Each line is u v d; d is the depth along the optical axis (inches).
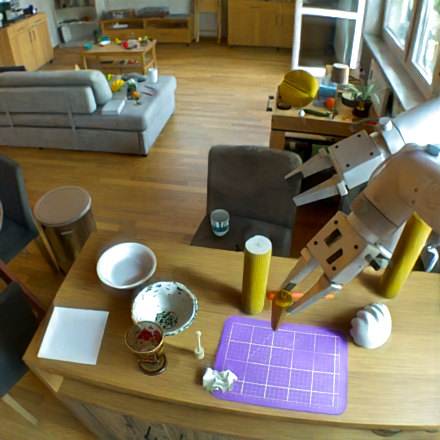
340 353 32.25
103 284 39.21
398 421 26.77
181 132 146.85
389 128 22.54
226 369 31.64
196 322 35.59
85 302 37.39
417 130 21.91
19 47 189.00
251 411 28.65
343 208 59.52
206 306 36.99
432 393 28.26
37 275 93.08
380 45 121.10
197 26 232.63
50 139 135.54
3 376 52.78
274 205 64.85
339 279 20.37
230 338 34.05
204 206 112.78
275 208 65.09
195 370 31.72
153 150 137.28
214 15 232.65
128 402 36.82
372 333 30.42
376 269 19.03
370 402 28.42
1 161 74.38
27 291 74.91
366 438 32.65
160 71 200.46
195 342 33.91
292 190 61.71
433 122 21.54
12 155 139.19
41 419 64.28
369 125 87.87
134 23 243.83
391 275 34.61
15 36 183.37
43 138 135.82
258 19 213.14
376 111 93.94
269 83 184.05
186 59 214.94
